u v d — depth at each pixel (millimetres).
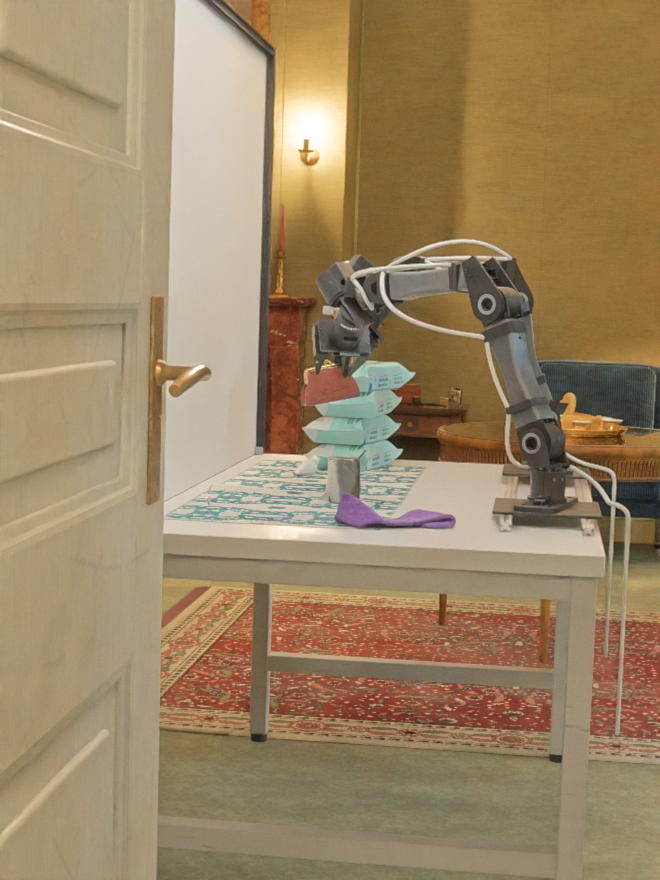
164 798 3387
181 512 2756
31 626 1183
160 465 1581
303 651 4802
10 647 1136
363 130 7281
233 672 4505
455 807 3390
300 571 2508
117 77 1376
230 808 3335
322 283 3026
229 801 3381
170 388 1414
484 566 2458
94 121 1336
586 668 2461
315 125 6910
